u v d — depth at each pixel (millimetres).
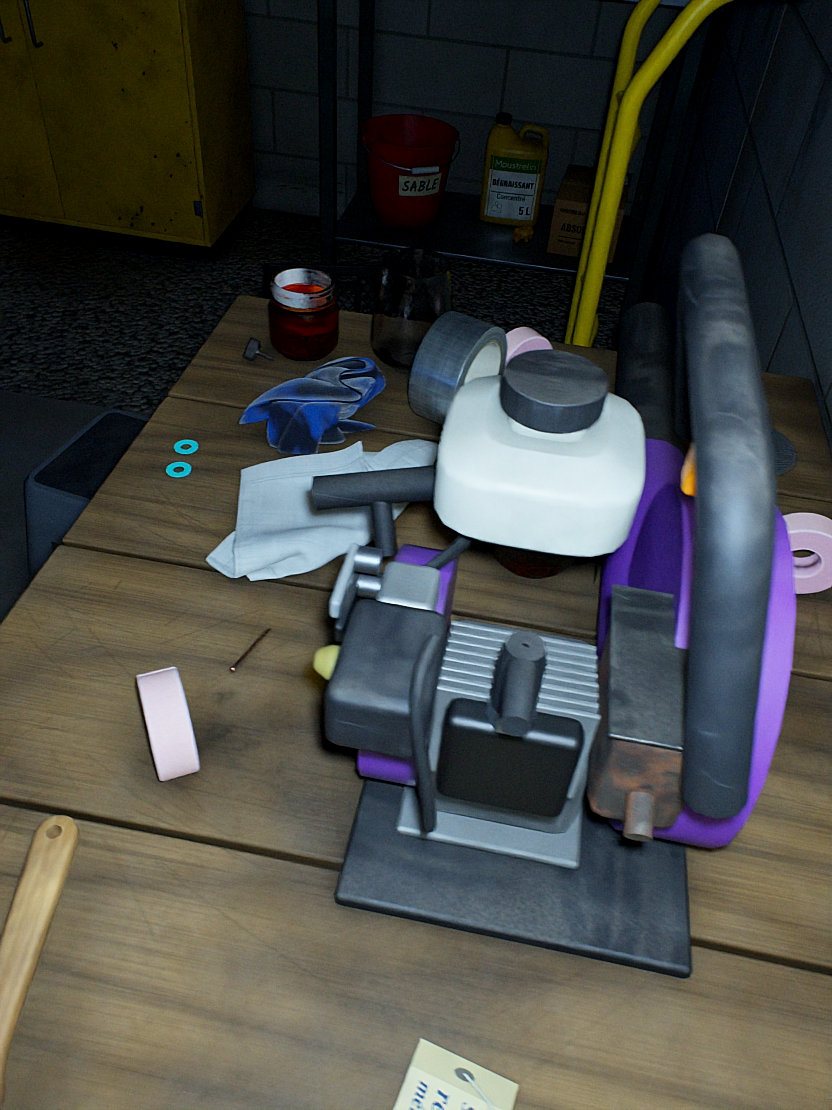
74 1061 467
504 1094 467
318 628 694
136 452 841
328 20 2287
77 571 722
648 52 2676
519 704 367
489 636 487
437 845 554
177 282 2773
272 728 623
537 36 2698
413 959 514
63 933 513
